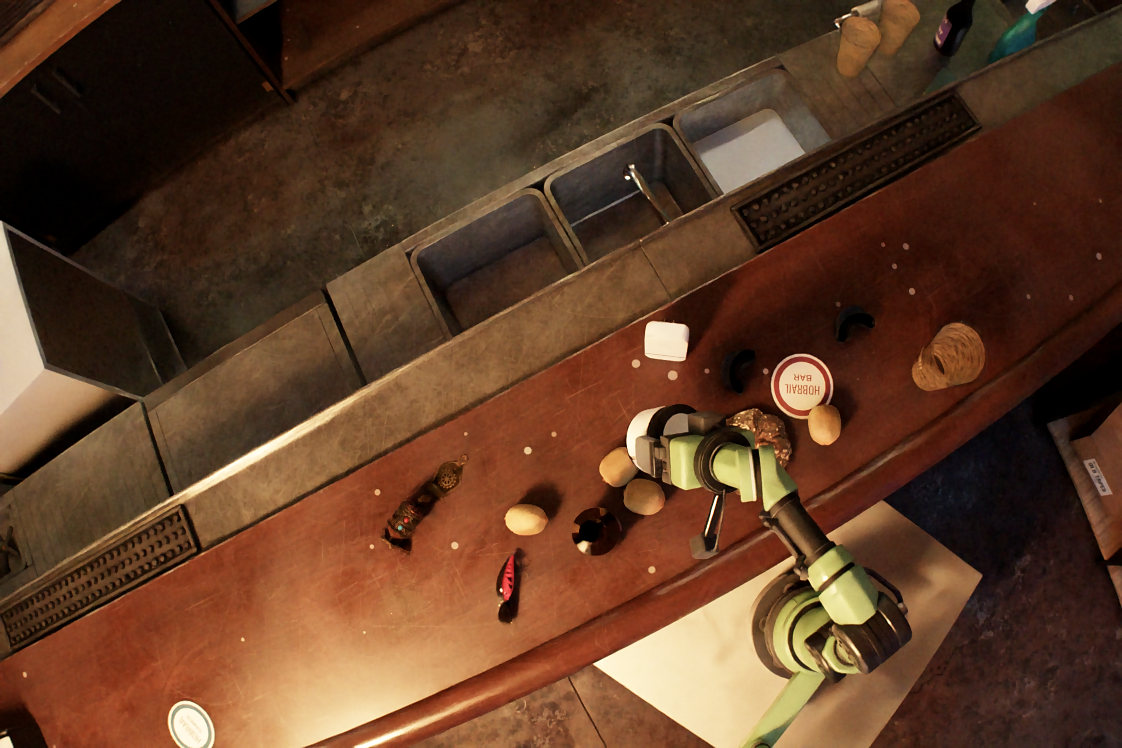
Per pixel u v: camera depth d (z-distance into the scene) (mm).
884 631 664
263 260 2416
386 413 1178
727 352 1117
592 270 1185
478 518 1106
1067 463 1930
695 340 1126
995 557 1977
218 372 1489
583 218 1734
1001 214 1113
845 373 1092
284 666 1087
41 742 1077
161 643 1113
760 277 1135
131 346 2028
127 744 1080
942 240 1116
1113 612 1876
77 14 1638
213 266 2435
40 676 1121
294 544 1125
